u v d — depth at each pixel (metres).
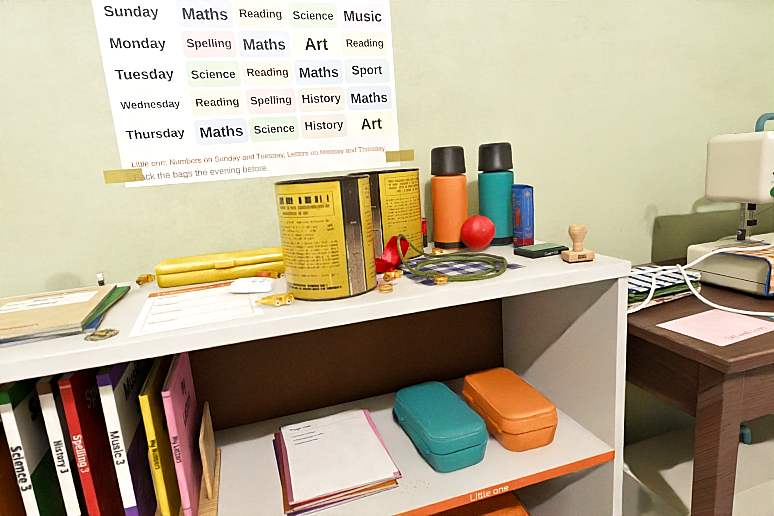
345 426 0.854
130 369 0.664
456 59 0.959
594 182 1.110
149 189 0.833
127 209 0.828
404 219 0.818
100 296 0.671
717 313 0.801
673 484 0.928
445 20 0.939
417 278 0.693
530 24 0.994
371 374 0.993
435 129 0.971
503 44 0.984
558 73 1.033
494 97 0.998
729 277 0.901
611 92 1.082
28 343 0.538
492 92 0.995
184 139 0.835
